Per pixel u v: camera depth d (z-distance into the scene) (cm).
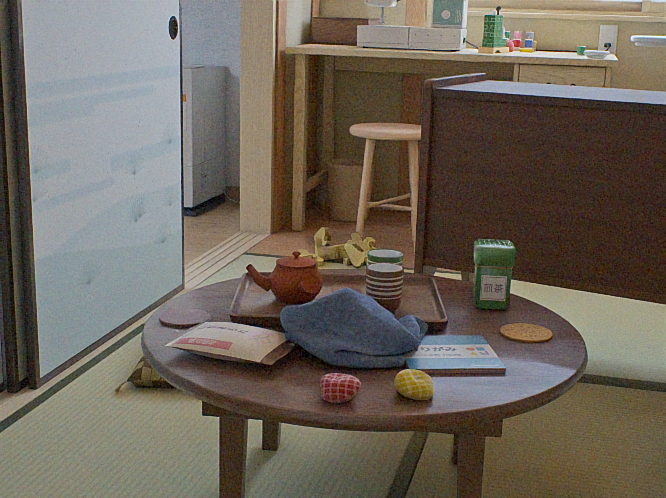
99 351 244.1
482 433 144.1
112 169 246.3
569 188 229.0
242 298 176.9
